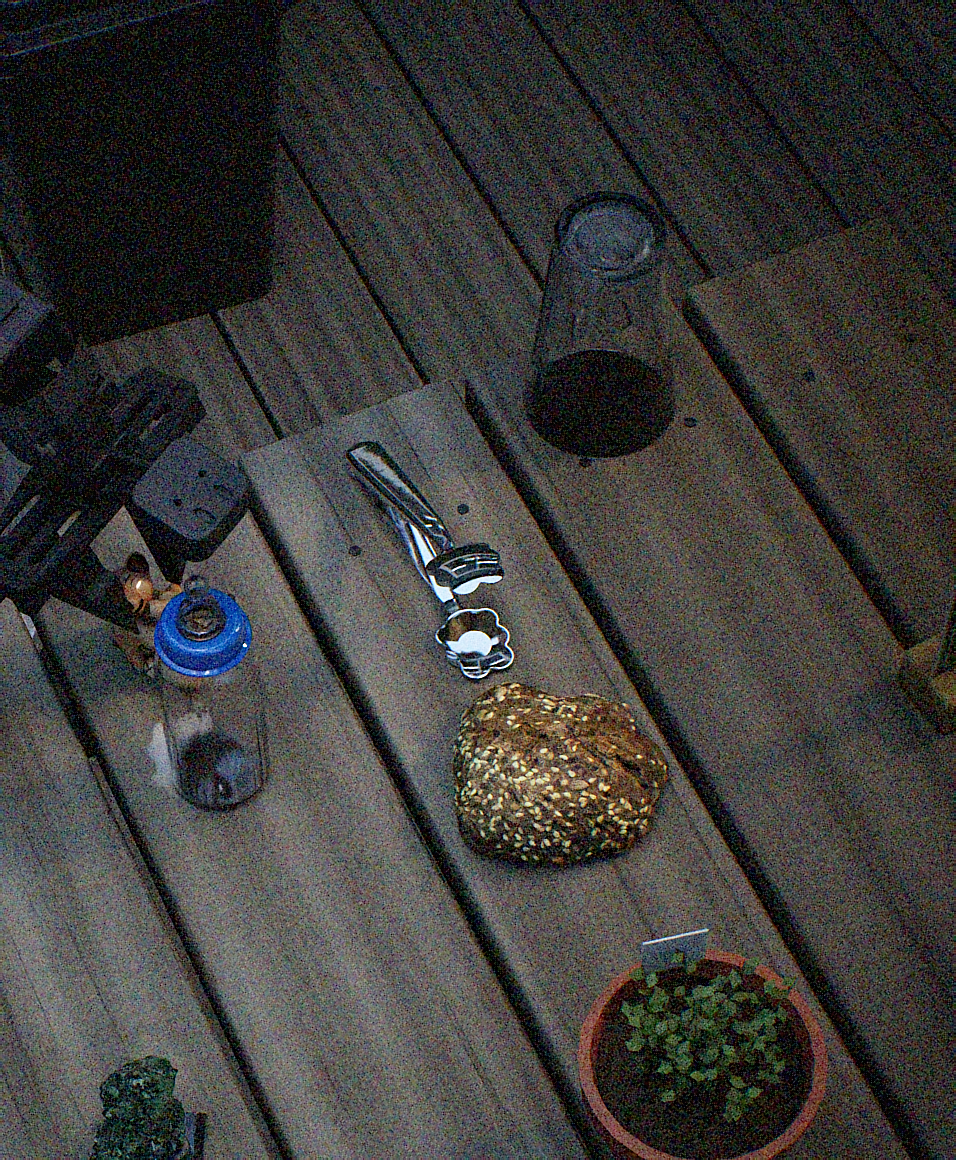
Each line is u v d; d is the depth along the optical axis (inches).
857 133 108.67
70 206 99.46
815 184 108.07
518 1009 60.51
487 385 67.70
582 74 111.61
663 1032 53.84
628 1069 54.65
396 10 114.35
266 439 104.02
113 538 66.55
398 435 67.21
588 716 61.16
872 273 68.24
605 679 63.22
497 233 107.87
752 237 106.56
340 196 109.59
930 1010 58.37
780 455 66.61
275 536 66.51
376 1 114.71
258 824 62.28
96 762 97.76
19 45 91.33
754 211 107.20
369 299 106.87
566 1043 58.86
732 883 60.33
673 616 63.88
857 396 66.43
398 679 63.78
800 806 61.10
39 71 92.02
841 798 61.10
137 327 106.78
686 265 106.17
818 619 63.45
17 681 64.82
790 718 62.23
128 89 94.93
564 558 65.78
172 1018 60.12
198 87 95.83
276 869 61.66
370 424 67.46
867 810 60.88
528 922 60.37
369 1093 58.77
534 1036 59.99
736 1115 52.68
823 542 64.47
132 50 92.36
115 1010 60.35
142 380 60.99
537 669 63.54
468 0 114.24
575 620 64.09
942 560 63.89
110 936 61.26
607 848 60.42
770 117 109.68
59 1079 59.67
